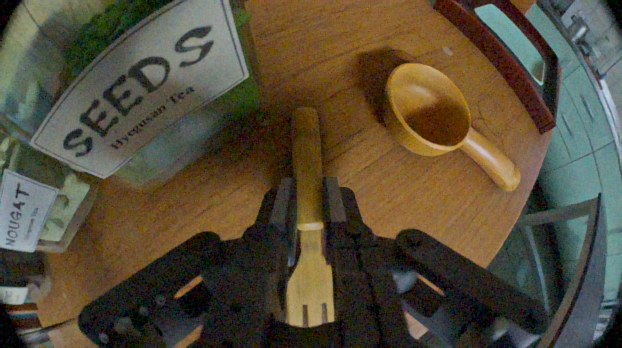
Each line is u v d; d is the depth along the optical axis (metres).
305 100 0.137
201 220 0.114
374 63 0.150
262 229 0.065
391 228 0.118
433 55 0.160
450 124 0.128
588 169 0.462
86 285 0.089
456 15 0.167
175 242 0.109
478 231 0.119
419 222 0.120
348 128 0.134
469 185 0.128
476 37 0.165
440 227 0.120
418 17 0.176
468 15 0.154
